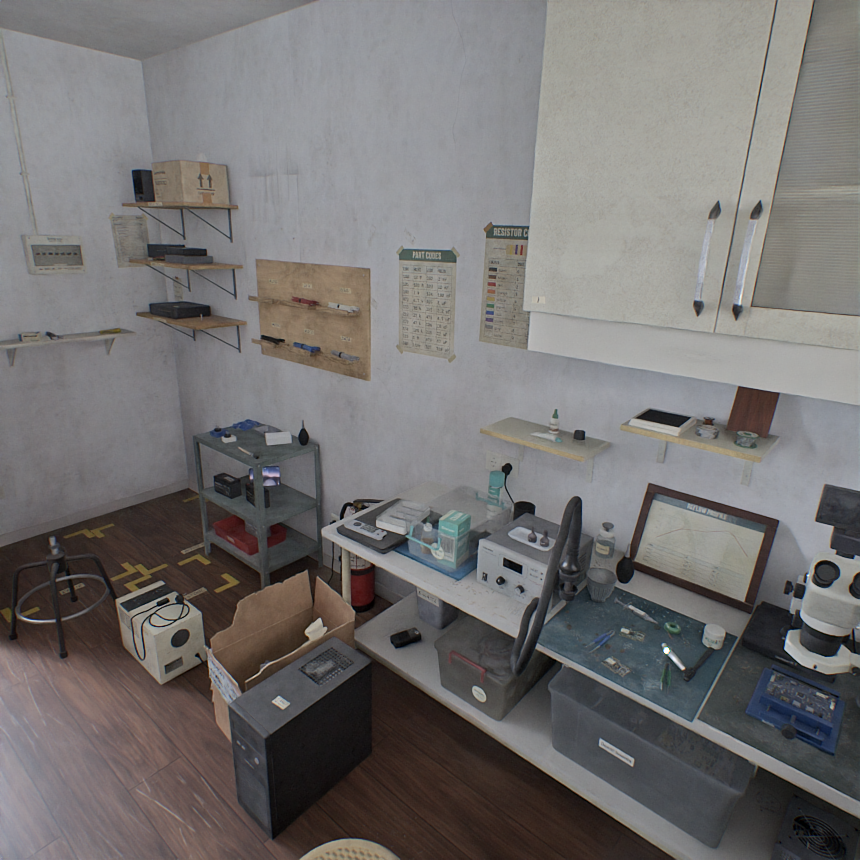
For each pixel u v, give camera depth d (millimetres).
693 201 1341
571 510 1412
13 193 3000
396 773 2007
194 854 1728
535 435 1998
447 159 2132
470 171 2081
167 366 3833
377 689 2373
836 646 1277
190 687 2353
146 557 3263
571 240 1552
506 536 1779
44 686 2335
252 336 3210
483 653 2126
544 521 1880
